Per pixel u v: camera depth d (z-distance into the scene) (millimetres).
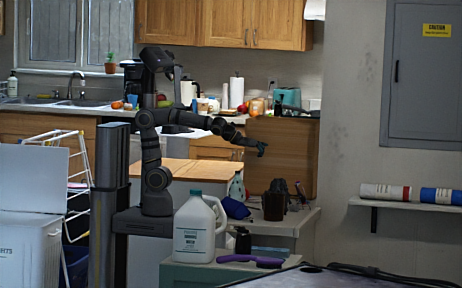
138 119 5559
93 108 9248
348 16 5323
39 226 6758
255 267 4710
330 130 5393
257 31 9150
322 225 5446
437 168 5309
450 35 5227
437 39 5241
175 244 4737
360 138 5368
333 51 5353
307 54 9426
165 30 9306
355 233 5418
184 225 4716
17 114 9339
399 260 5388
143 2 9317
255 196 5655
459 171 5290
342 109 5371
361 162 5378
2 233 6798
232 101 9438
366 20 5308
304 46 9105
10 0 9905
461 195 5206
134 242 7071
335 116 5381
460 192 5215
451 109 5259
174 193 7008
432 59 5254
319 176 5425
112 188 5591
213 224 4755
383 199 5286
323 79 5375
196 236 4713
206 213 4723
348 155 5387
